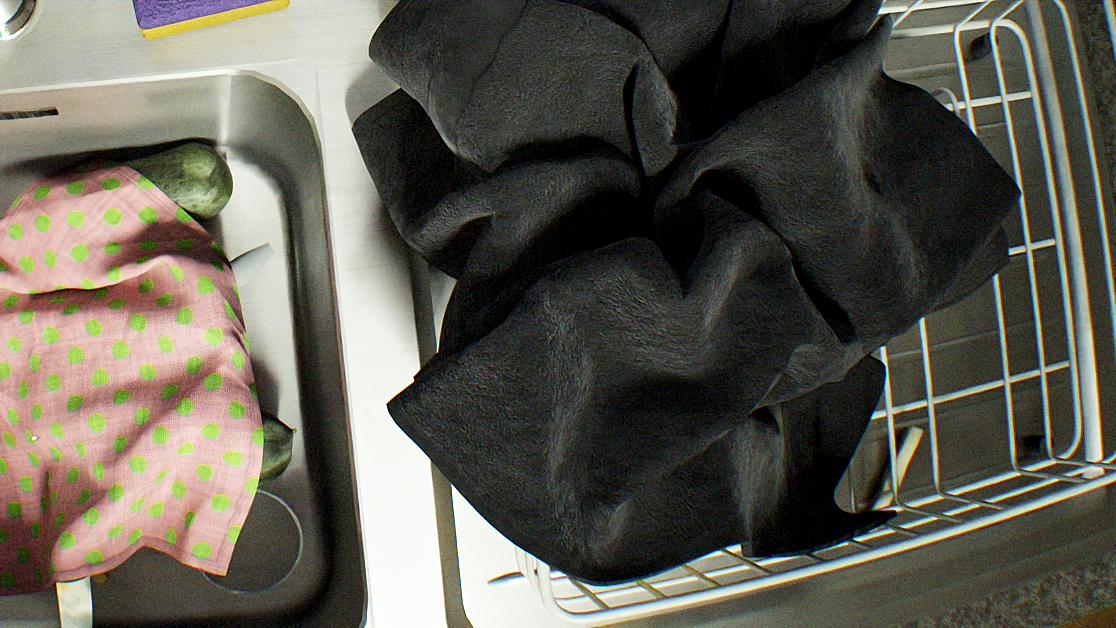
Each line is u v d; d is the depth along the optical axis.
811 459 0.698
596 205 0.653
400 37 0.698
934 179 0.661
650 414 0.600
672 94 0.664
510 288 0.626
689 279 0.589
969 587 0.690
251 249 0.925
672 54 0.682
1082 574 0.691
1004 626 0.684
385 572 0.707
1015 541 0.699
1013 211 0.768
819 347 0.579
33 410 0.842
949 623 0.687
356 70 0.791
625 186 0.657
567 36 0.646
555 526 0.598
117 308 0.839
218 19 0.784
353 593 0.742
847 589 0.696
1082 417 0.727
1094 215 0.760
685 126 0.668
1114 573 0.690
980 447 0.724
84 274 0.863
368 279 0.755
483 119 0.648
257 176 0.939
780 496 0.654
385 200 0.724
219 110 0.858
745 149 0.630
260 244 0.926
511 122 0.652
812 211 0.623
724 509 0.580
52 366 0.842
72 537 0.782
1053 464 0.718
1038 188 0.772
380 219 0.765
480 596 0.708
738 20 0.663
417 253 0.762
